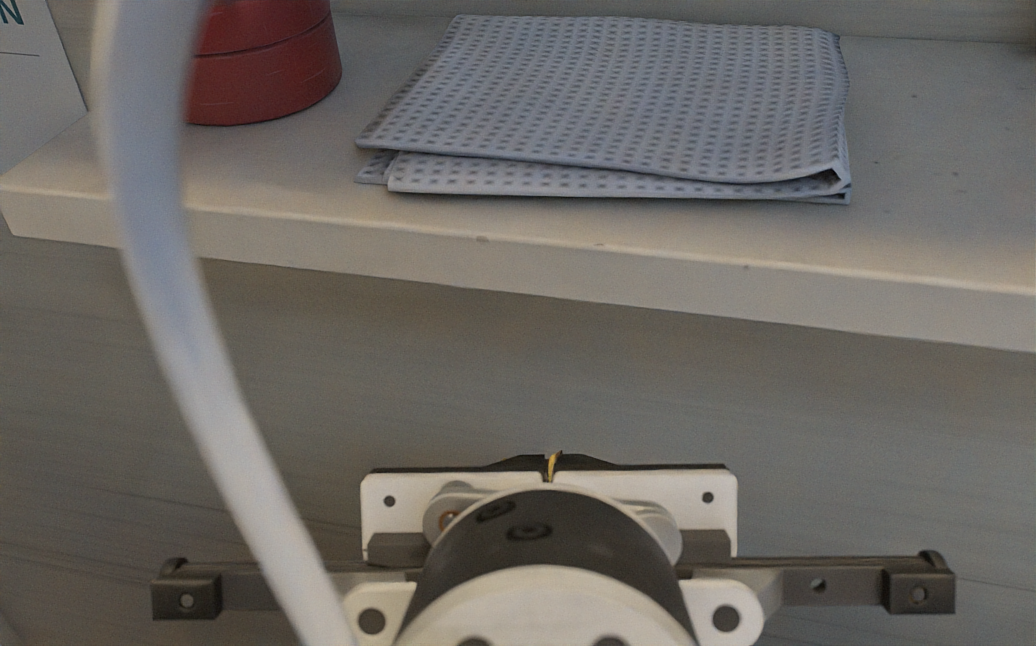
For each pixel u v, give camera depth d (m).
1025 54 0.340
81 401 0.665
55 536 0.812
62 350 0.631
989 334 0.239
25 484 0.765
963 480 0.502
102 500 0.750
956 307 0.236
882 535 0.546
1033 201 0.260
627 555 0.152
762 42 0.329
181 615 0.195
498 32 0.350
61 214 0.297
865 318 0.245
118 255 0.554
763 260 0.243
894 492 0.521
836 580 0.196
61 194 0.291
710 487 0.205
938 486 0.509
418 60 0.362
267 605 0.200
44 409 0.684
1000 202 0.260
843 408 0.490
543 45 0.341
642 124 0.288
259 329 0.566
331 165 0.296
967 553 0.538
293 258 0.284
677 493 0.205
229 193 0.285
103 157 0.068
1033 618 0.560
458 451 0.594
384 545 0.200
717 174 0.259
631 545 0.159
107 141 0.065
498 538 0.154
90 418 0.676
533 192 0.264
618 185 0.263
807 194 0.254
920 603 0.191
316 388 0.589
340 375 0.575
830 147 0.253
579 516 0.163
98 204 0.290
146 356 0.612
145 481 0.714
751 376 0.491
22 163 0.307
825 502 0.540
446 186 0.268
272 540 0.092
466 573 0.143
